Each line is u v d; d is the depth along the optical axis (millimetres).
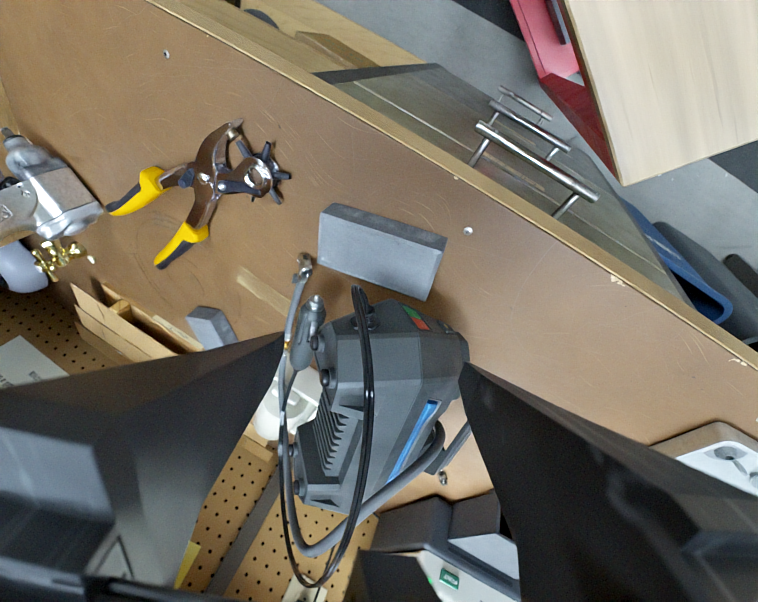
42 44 277
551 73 691
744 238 848
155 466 55
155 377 60
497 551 414
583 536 62
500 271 242
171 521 64
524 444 82
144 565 56
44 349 619
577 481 65
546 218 230
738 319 542
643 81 156
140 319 531
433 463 306
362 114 222
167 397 55
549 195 363
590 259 214
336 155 237
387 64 828
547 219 230
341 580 570
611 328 234
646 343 230
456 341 238
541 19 654
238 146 247
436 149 235
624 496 55
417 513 512
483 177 234
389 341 204
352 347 202
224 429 81
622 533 55
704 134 159
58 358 620
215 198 297
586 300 229
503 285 248
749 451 224
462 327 288
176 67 242
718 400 233
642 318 220
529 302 248
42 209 342
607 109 169
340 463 250
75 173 376
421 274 241
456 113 464
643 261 345
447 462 307
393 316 222
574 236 229
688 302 343
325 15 811
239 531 558
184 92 253
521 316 258
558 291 233
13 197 323
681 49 144
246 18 553
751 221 820
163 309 494
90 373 56
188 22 222
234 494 595
